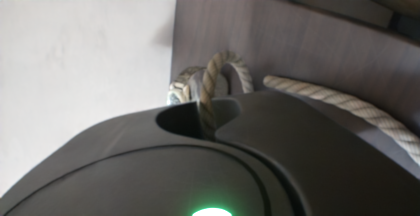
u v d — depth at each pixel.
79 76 0.238
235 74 0.184
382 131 0.103
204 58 0.217
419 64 0.086
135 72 0.274
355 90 0.111
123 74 0.266
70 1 0.197
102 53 0.240
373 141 0.108
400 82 0.093
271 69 0.153
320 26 0.120
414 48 0.086
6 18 0.171
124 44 0.249
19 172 0.247
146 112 0.076
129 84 0.277
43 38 0.199
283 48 0.142
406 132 0.090
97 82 0.253
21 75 0.202
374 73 0.102
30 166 0.252
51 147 0.258
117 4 0.223
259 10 0.152
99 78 0.252
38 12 0.185
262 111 0.054
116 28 0.235
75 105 0.251
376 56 0.100
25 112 0.221
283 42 0.141
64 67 0.224
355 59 0.108
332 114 0.124
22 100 0.213
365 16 0.535
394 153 0.100
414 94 0.089
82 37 0.220
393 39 0.092
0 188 0.239
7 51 0.184
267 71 0.156
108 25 0.229
